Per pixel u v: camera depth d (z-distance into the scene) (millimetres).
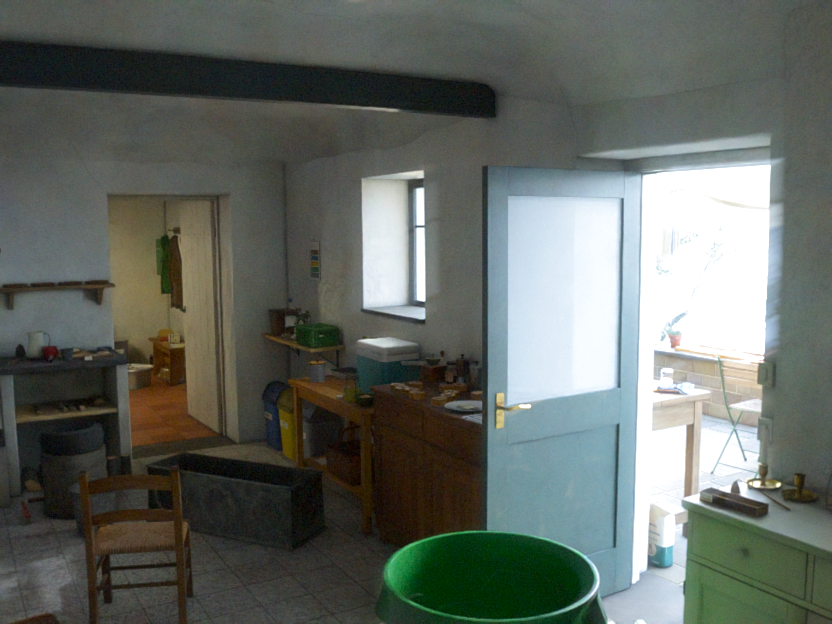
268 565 4230
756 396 6990
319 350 5725
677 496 5251
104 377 6039
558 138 3698
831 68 2460
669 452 6281
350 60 3648
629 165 3725
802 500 2489
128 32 3144
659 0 2909
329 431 5851
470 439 3648
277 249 6651
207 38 3293
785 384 2682
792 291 2639
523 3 3265
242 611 3712
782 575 2269
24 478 5441
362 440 4599
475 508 3658
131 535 3614
